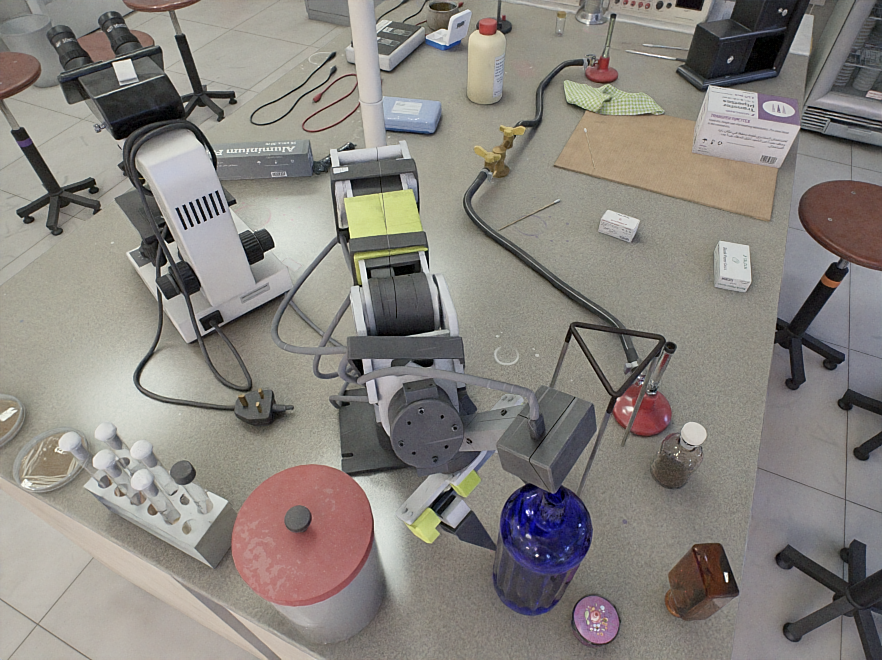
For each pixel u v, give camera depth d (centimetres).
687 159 118.6
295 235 104.4
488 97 132.6
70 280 97.3
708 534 68.8
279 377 84.0
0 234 236.0
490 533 69.0
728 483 73.0
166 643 137.8
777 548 151.7
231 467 74.8
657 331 89.3
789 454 169.5
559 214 107.9
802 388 184.6
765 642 137.2
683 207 109.1
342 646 61.2
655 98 135.8
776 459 168.5
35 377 84.2
